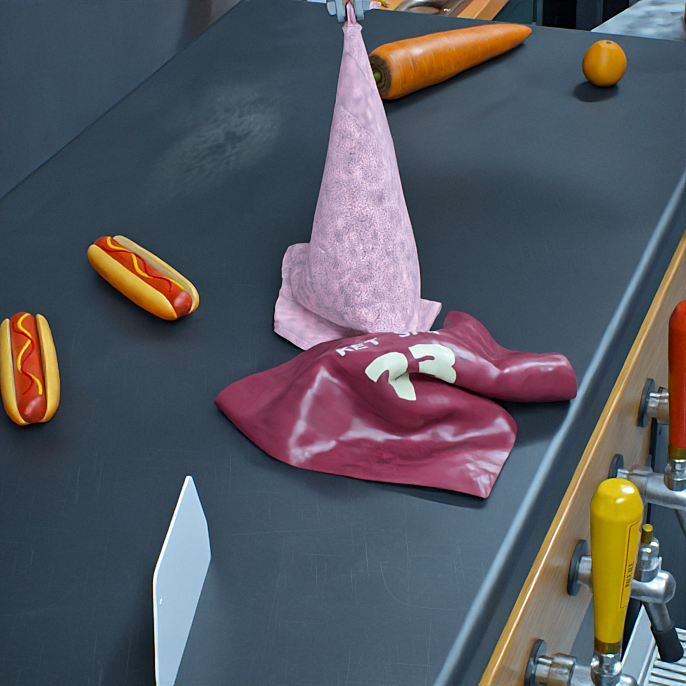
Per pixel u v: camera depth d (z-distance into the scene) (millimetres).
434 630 1035
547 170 1579
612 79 1719
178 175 1608
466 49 1761
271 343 1335
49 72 1808
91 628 1052
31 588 1088
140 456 1210
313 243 1290
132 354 1331
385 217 1266
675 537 1954
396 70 1697
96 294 1417
